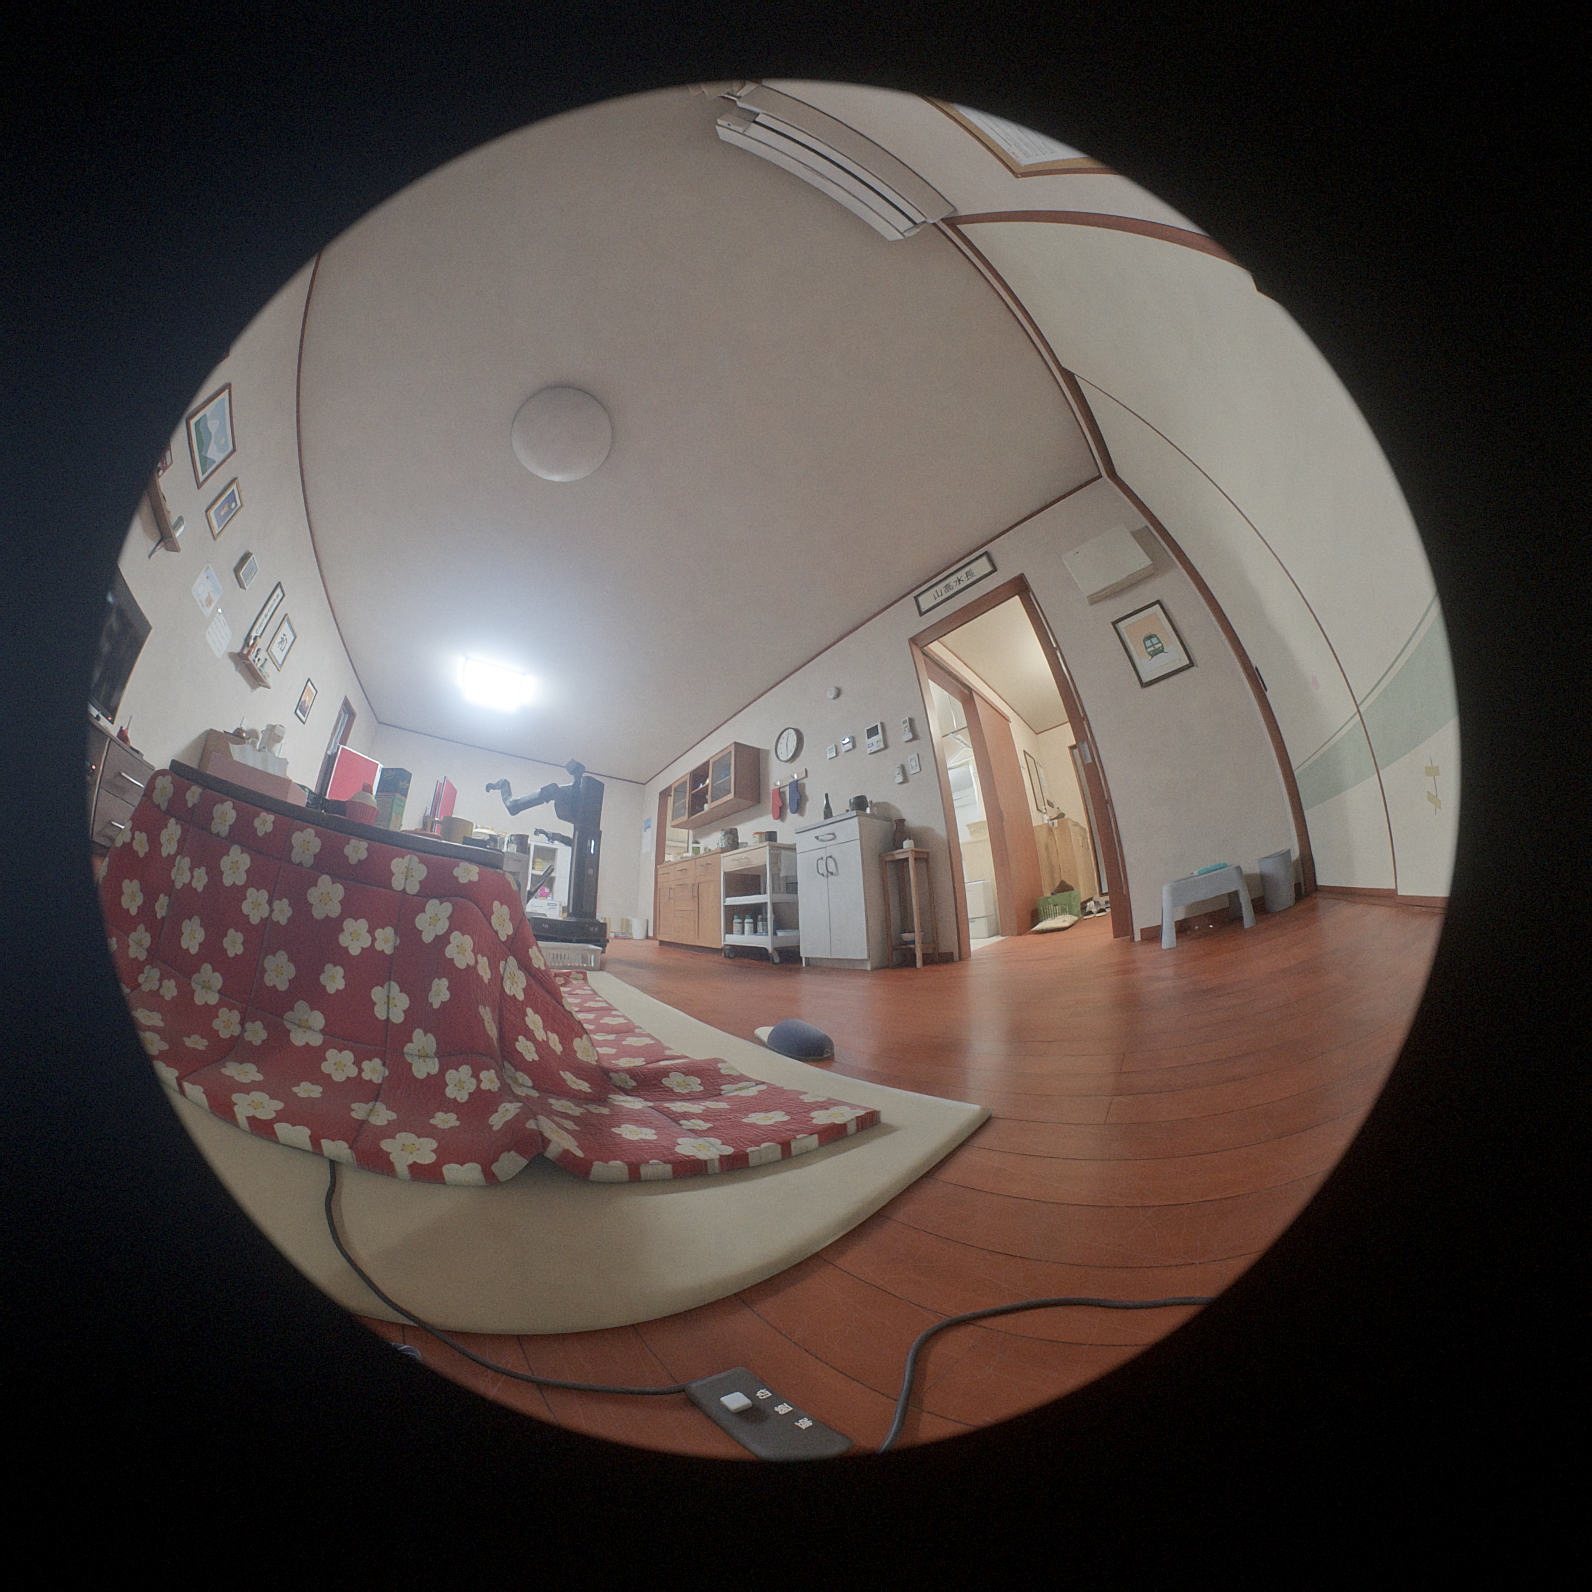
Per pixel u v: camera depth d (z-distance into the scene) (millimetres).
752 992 1411
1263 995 247
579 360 1015
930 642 2549
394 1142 145
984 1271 98
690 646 3120
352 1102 160
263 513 606
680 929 3383
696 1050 690
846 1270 133
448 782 3653
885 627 2697
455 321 582
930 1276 109
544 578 2263
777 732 3509
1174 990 492
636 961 2315
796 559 2322
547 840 4746
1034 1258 91
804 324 978
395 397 776
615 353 1027
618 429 1408
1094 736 1459
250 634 887
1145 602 1265
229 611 628
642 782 6121
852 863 2081
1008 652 3150
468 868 499
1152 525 1136
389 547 1624
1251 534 436
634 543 2117
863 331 991
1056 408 1132
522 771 4972
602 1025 760
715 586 2522
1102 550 1377
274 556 880
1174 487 754
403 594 2040
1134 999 552
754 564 2355
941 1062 556
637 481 1716
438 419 1023
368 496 1215
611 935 4723
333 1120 112
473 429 1165
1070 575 1610
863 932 1911
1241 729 867
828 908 2142
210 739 652
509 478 1513
